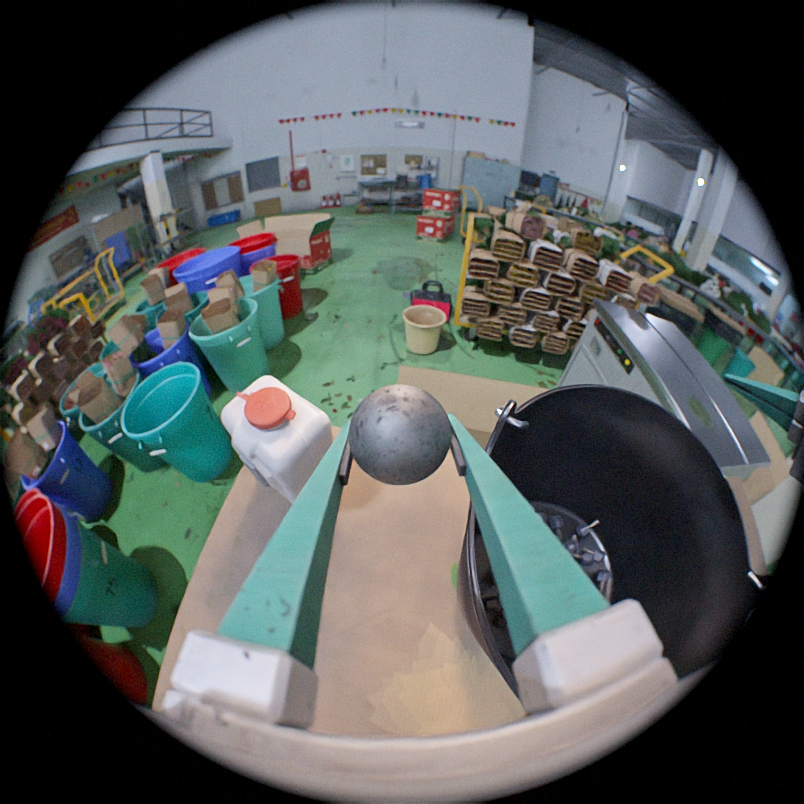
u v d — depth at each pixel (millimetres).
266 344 1839
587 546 329
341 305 2348
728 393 622
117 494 984
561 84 5436
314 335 2008
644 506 265
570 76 4965
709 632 89
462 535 358
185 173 5509
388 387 83
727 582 109
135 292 3208
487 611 279
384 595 299
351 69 3992
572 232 1278
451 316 2259
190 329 1230
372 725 175
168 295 1394
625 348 833
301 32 2679
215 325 1149
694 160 6323
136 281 3717
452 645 253
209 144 4317
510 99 4565
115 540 810
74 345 1072
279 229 2979
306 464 284
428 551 342
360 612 281
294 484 284
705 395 599
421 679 222
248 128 4996
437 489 408
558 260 1230
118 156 1941
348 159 6189
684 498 210
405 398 77
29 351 703
